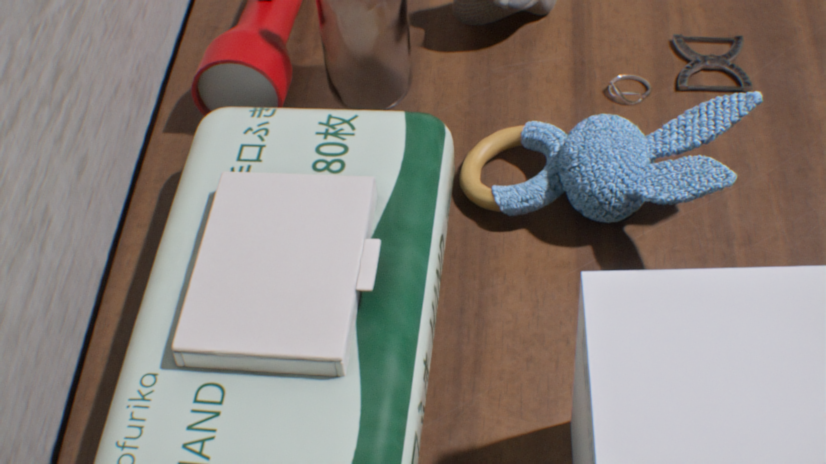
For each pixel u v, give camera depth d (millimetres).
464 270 512
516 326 492
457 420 464
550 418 462
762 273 392
